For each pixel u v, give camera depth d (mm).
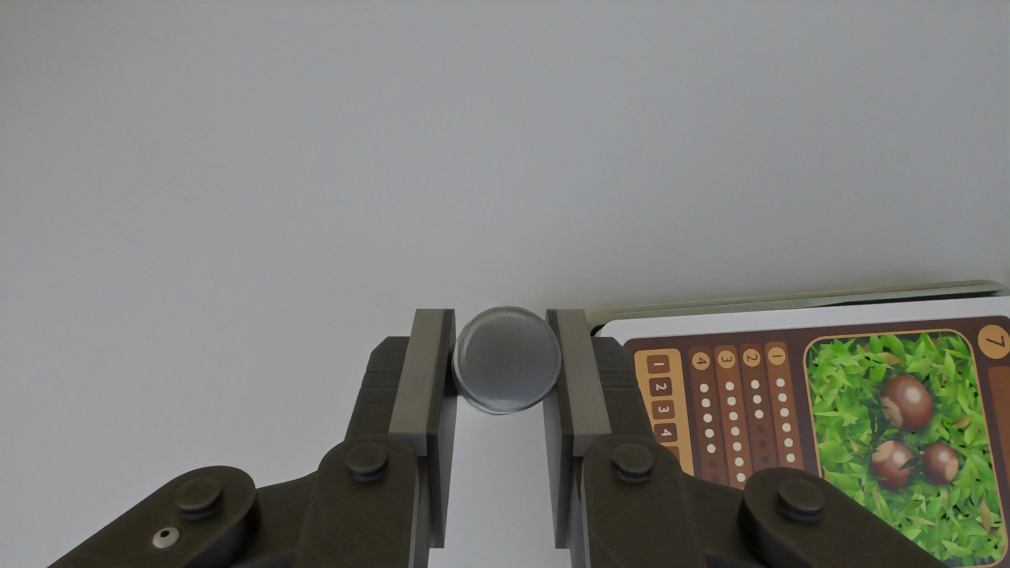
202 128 167
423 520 87
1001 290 150
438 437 90
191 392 157
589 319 148
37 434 153
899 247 174
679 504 76
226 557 74
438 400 95
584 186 171
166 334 158
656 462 83
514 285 166
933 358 144
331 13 175
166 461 154
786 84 180
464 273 166
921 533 137
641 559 70
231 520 74
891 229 175
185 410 156
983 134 181
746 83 179
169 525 74
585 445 90
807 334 143
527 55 176
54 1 170
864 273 172
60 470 152
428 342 109
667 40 180
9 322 157
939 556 137
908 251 174
